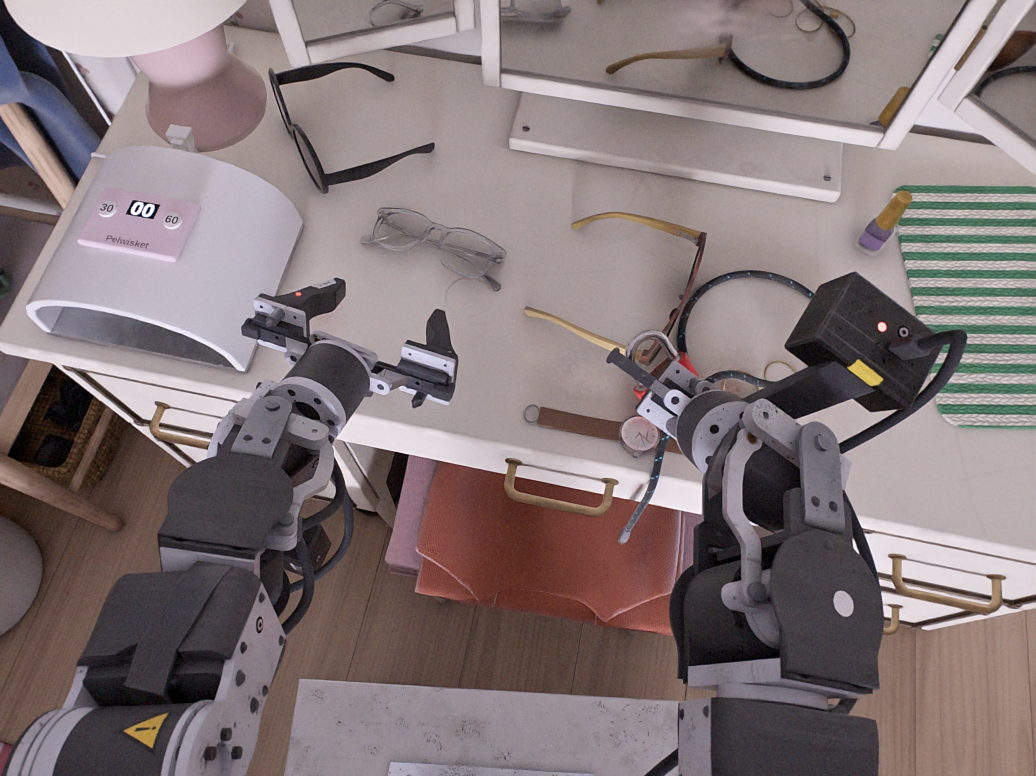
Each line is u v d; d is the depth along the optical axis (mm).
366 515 1404
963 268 730
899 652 1303
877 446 662
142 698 350
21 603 1301
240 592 371
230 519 402
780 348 701
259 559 405
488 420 674
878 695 1275
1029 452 659
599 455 660
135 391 801
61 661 1305
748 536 372
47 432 1465
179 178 675
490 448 673
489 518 924
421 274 735
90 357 701
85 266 641
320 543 561
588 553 912
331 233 755
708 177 768
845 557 368
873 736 339
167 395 790
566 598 898
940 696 1274
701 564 431
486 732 822
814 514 371
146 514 1407
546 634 1318
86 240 643
